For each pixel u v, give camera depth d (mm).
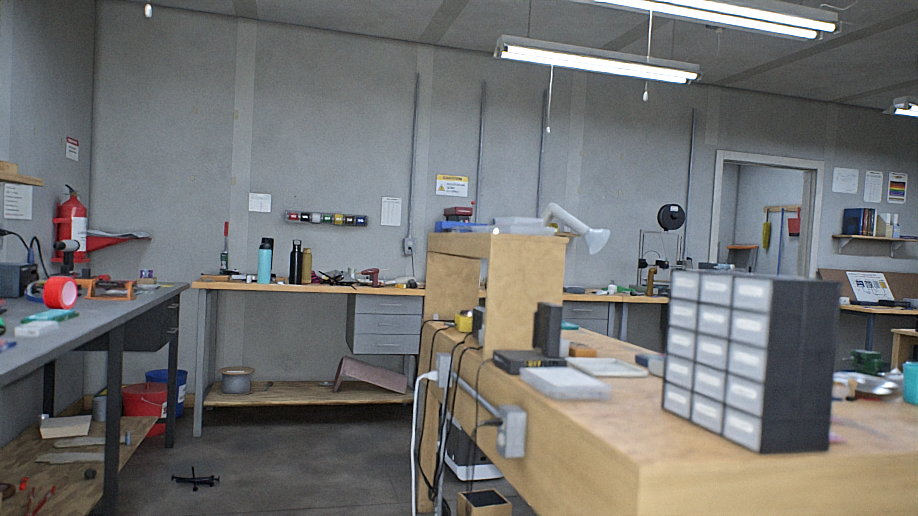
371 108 4333
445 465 3304
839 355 5542
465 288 2687
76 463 2594
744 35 3889
